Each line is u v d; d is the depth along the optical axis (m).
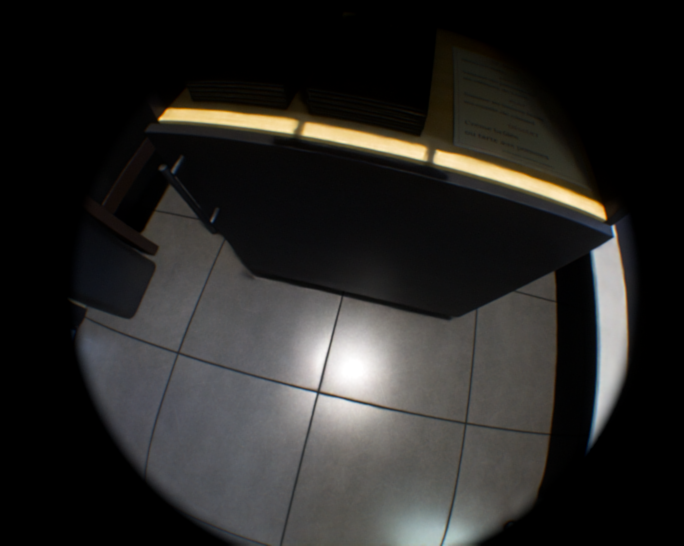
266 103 0.288
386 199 0.328
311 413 0.705
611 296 0.629
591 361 0.798
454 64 0.360
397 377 0.752
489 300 0.564
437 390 0.745
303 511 0.615
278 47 0.293
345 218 0.390
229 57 0.283
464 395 0.744
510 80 0.361
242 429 0.677
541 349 0.804
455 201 0.301
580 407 0.742
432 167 0.282
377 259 0.498
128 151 0.646
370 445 0.685
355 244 0.460
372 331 0.793
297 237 0.486
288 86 0.279
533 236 0.322
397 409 0.723
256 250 0.595
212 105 0.295
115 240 0.626
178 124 0.288
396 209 0.342
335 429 0.694
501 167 0.285
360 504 0.631
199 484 0.616
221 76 0.267
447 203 0.308
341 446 0.680
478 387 0.754
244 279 0.824
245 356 0.745
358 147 0.283
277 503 0.618
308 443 0.677
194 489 0.609
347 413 0.710
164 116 0.287
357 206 0.355
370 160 0.279
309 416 0.702
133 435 0.638
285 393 0.718
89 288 0.562
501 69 0.373
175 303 0.782
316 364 0.750
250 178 0.345
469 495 0.648
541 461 0.682
